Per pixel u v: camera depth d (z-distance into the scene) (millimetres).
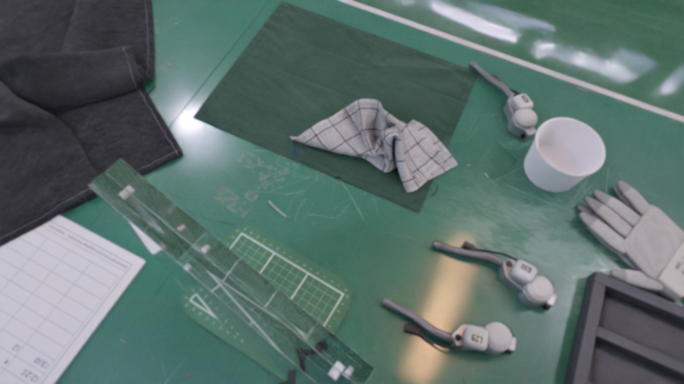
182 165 642
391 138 617
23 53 714
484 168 660
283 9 788
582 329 542
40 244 579
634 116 715
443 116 698
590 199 627
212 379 518
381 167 649
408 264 589
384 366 532
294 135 671
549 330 559
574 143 655
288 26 770
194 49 740
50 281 558
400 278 580
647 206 627
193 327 542
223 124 674
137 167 631
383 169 648
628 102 729
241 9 786
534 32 1918
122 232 593
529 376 533
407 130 658
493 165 663
